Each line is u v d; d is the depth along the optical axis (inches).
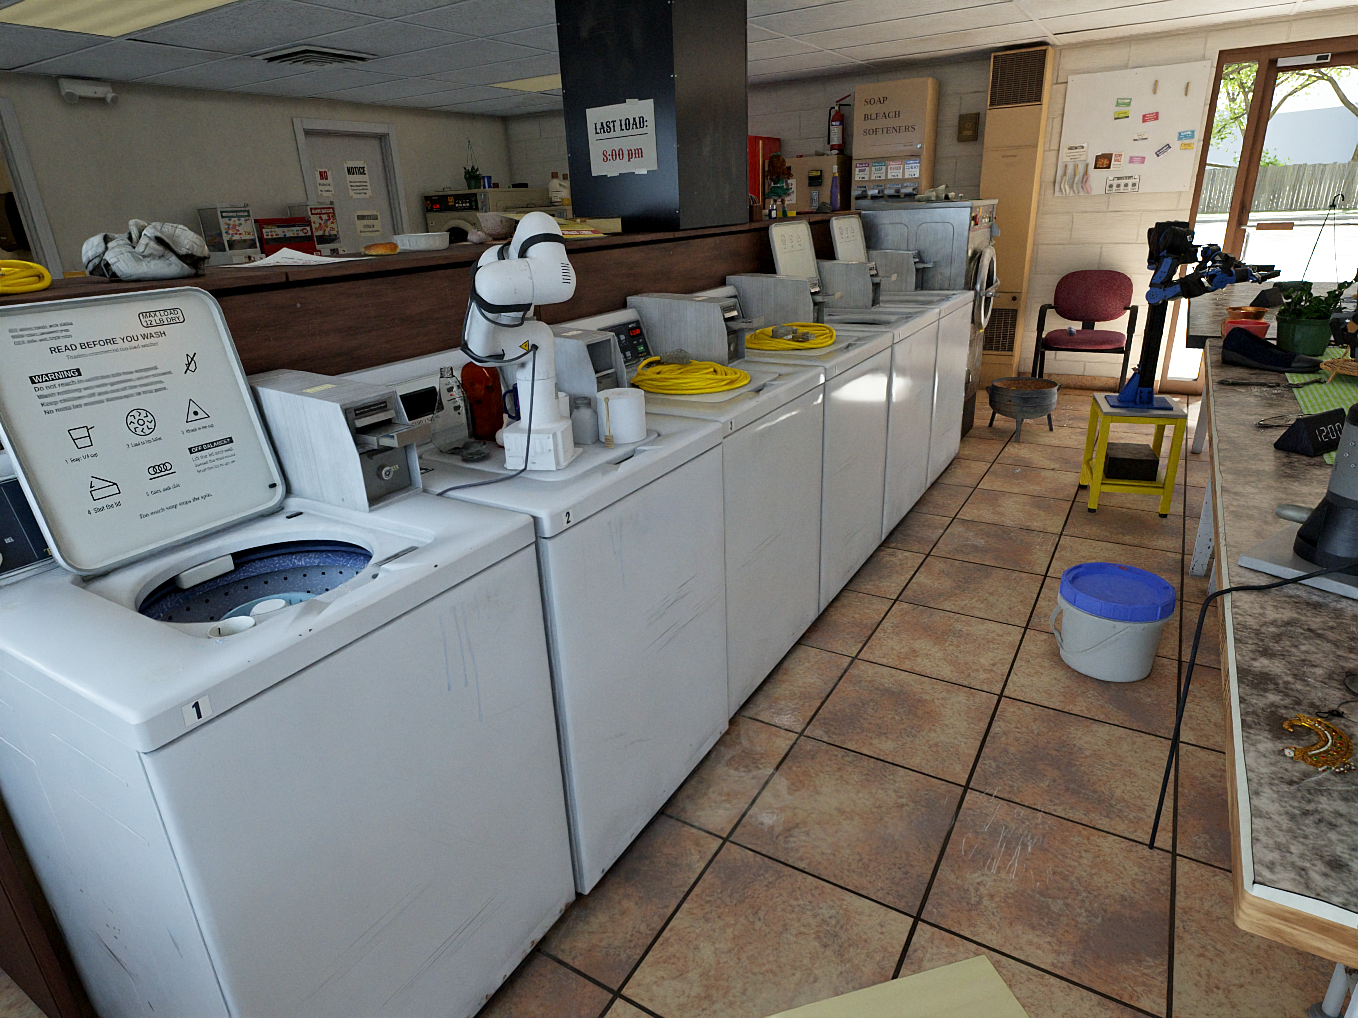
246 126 220.04
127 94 194.68
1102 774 78.79
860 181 228.53
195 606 56.06
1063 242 217.59
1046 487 154.36
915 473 141.75
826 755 83.33
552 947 63.14
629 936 63.77
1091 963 59.76
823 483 101.75
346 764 43.17
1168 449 172.79
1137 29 188.71
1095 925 62.81
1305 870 23.96
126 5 128.29
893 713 89.53
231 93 215.35
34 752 43.19
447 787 50.28
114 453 49.97
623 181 111.05
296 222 221.02
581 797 62.76
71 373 48.35
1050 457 171.24
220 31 148.16
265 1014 41.15
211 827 37.01
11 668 40.22
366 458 55.30
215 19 139.54
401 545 51.71
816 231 152.24
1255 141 193.22
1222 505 51.01
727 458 76.97
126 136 195.85
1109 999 57.15
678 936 63.56
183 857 36.24
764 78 238.10
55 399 47.60
